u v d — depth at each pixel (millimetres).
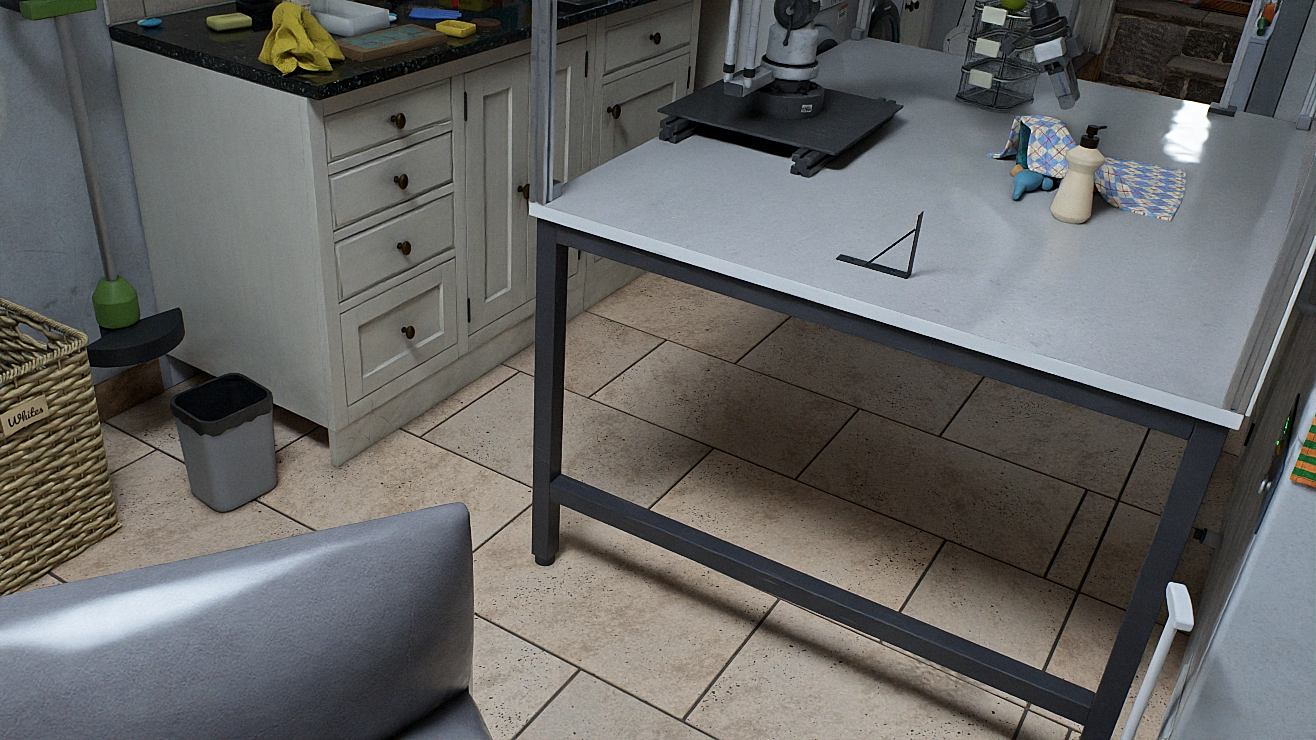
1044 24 2107
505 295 2989
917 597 2375
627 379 3058
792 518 2579
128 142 2552
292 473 2593
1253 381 1488
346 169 2345
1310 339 1950
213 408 2490
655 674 2134
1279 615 1591
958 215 2064
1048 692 1865
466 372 2953
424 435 2762
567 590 2318
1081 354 1630
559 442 2243
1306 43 3520
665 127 2286
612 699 2073
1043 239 1993
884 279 1804
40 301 2488
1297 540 1535
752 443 2832
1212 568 2343
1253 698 1662
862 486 2706
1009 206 2121
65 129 2412
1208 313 1779
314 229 2329
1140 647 1745
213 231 2512
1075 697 1855
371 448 2700
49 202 2433
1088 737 1862
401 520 1336
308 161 2255
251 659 1213
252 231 2439
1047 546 2555
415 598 1324
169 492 2503
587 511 2239
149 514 2433
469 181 2704
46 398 2121
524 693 2071
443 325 2797
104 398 2697
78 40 2373
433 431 2780
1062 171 2190
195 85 2344
